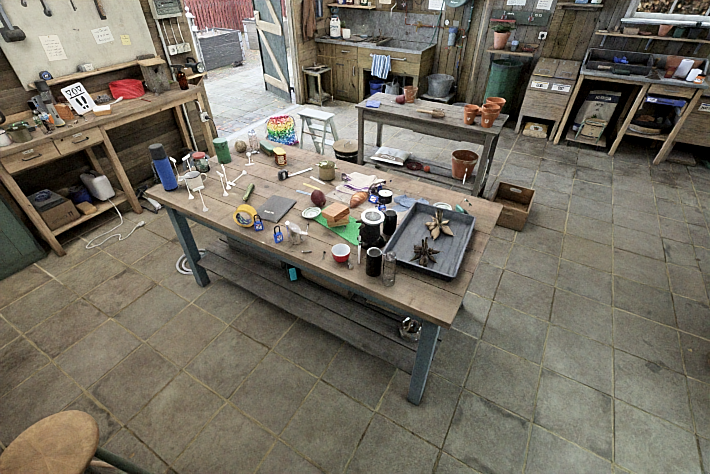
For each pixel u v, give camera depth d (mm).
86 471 1471
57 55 2651
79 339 2128
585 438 1685
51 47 2605
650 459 1615
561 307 2311
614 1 3742
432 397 1843
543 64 4136
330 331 1885
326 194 1930
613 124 4341
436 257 1520
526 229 2968
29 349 2073
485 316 2255
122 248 2787
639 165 3861
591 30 3964
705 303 2336
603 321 2222
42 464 1120
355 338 1850
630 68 3598
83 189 2931
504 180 3611
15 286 2469
